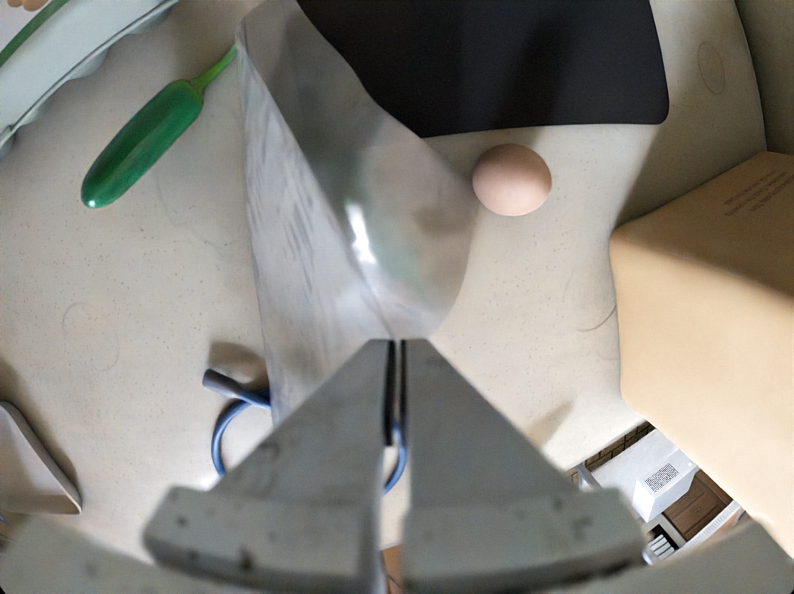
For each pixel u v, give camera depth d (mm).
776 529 109
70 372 203
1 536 238
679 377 213
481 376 267
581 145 223
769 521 118
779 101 219
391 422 67
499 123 204
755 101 239
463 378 73
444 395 67
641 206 248
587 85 204
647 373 256
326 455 50
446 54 185
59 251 176
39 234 168
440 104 195
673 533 1712
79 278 186
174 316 209
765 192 187
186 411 232
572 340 274
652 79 210
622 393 302
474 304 246
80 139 159
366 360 83
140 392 220
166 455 241
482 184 188
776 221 151
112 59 147
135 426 228
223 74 169
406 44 179
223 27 159
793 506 99
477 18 179
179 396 227
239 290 213
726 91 229
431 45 182
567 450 322
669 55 209
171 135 153
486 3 176
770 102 234
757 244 147
